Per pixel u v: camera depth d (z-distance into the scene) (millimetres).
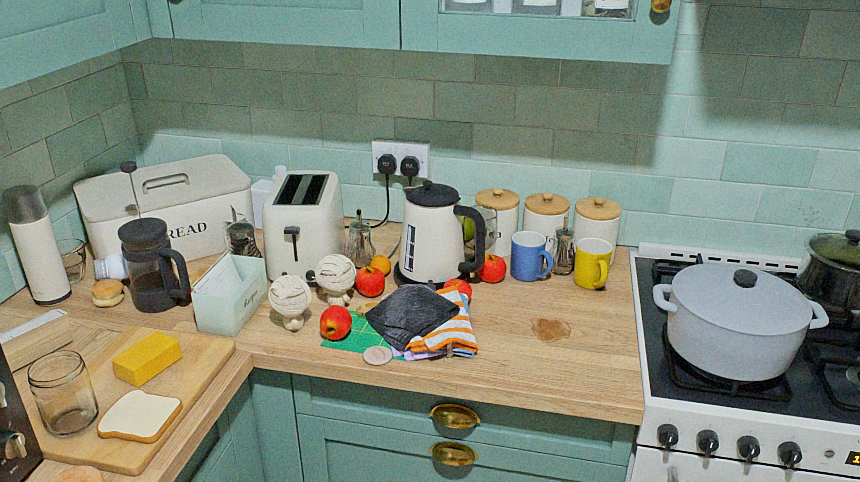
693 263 1612
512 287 1521
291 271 1491
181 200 1538
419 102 1635
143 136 1855
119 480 1019
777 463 1191
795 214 1564
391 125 1679
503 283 1536
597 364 1276
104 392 1167
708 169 1559
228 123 1777
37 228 1360
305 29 1274
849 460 1154
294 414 1421
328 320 1298
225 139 1805
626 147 1577
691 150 1547
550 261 1489
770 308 1158
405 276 1500
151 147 1866
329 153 1754
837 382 1245
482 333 1364
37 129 1494
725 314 1153
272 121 1746
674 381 1229
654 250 1657
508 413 1300
